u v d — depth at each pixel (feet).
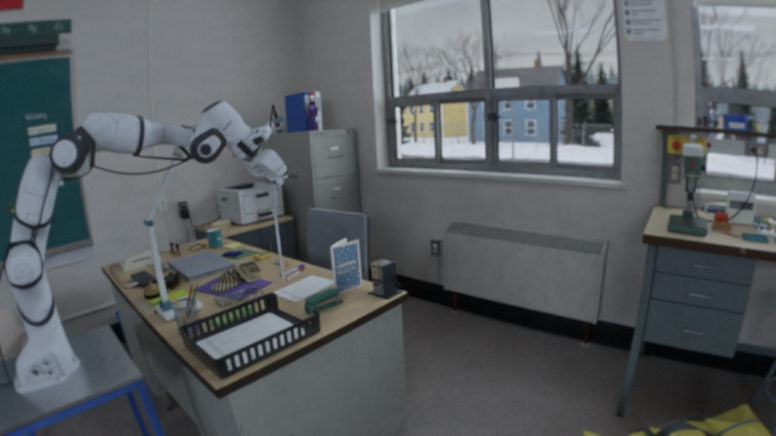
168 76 8.234
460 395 6.332
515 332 8.249
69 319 6.929
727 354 4.113
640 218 6.491
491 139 8.547
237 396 3.020
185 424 5.534
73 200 6.876
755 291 5.256
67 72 6.327
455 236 8.756
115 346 3.442
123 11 7.020
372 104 9.935
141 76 7.714
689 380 5.726
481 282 8.570
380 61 9.855
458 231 8.804
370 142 10.252
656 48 5.620
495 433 5.354
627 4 5.712
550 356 7.207
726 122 4.626
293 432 3.529
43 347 2.672
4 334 4.242
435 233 9.558
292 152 9.775
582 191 7.117
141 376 3.015
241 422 3.060
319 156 9.532
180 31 8.226
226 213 9.372
